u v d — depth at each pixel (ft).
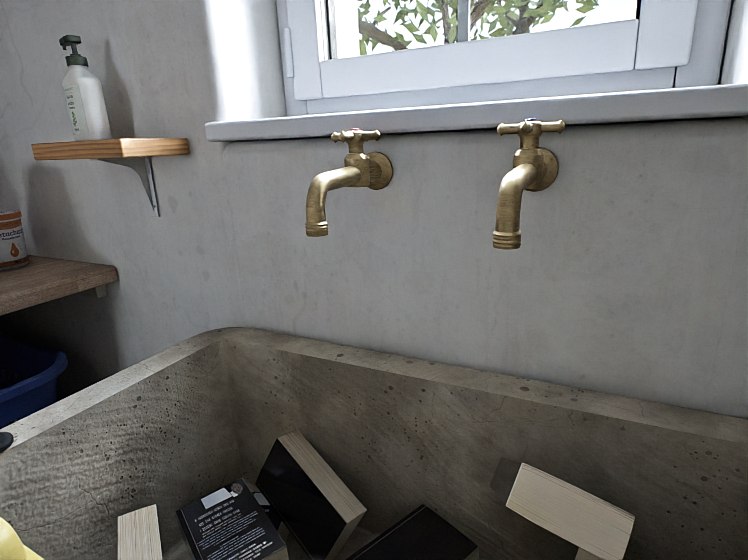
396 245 2.233
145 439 2.246
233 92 2.530
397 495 2.353
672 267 1.737
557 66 2.126
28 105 3.215
